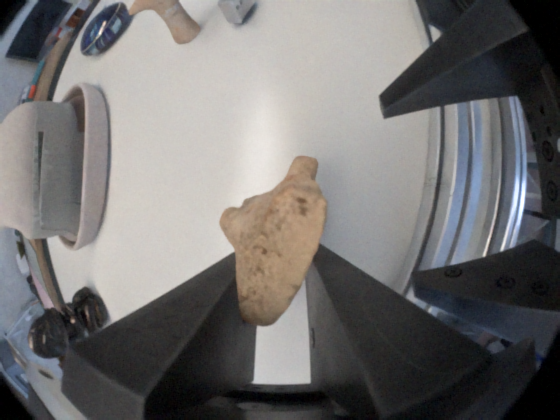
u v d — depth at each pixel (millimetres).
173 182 169
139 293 205
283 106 143
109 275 215
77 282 255
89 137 143
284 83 139
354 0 107
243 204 55
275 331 175
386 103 50
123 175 181
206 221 169
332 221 150
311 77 135
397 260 144
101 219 200
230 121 152
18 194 69
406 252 142
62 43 177
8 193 56
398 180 135
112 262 207
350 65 127
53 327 114
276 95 142
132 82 163
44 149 94
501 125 81
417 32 101
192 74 151
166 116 161
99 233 205
